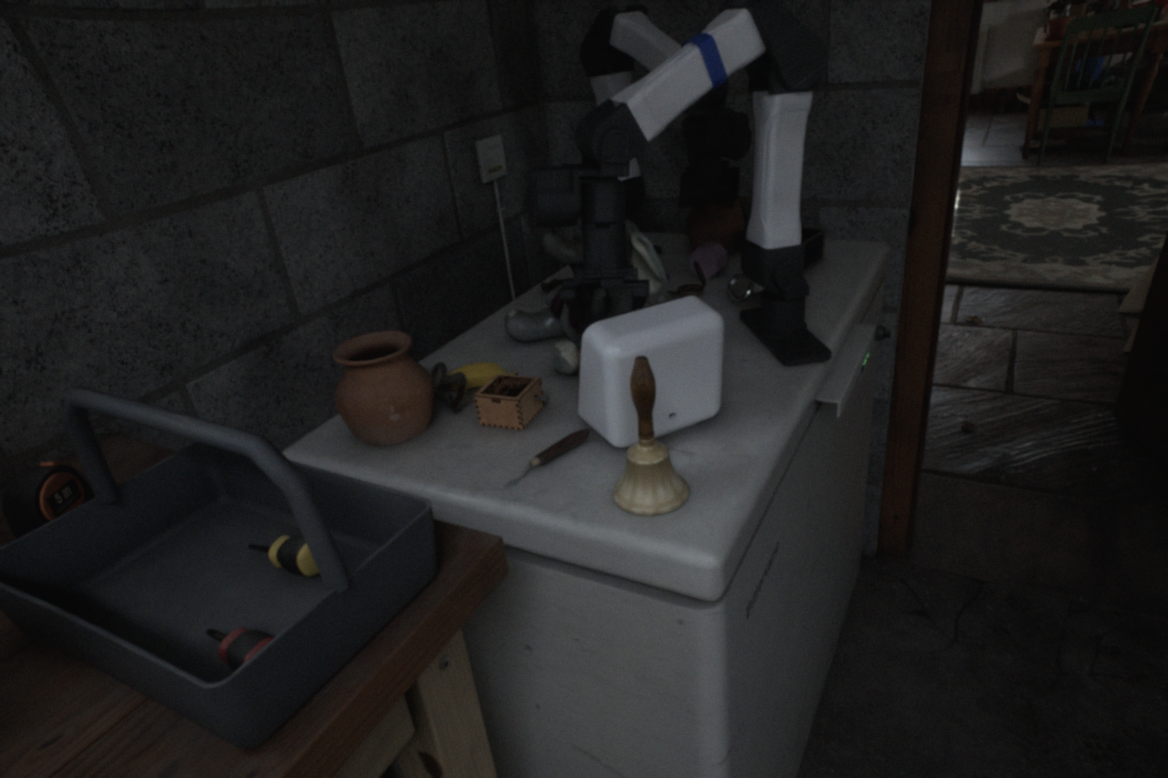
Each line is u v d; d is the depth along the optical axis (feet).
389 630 2.026
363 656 1.953
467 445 3.048
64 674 2.014
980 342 9.629
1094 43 16.452
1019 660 5.247
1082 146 18.386
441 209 4.937
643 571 2.452
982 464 7.319
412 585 2.090
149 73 3.190
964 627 5.551
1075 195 14.751
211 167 3.484
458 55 4.870
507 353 3.833
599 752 3.065
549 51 5.548
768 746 3.528
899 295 5.198
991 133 20.915
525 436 3.066
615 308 3.574
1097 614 5.547
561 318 3.771
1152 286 7.058
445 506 2.785
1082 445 7.434
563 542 2.571
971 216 14.236
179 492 2.527
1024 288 11.043
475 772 2.676
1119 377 8.521
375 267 4.487
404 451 3.057
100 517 2.322
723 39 2.886
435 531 2.394
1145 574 5.866
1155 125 19.304
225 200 3.571
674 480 2.559
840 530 4.704
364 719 1.884
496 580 2.340
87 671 2.012
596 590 2.607
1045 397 8.303
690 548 2.355
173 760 1.733
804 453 3.313
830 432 3.848
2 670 2.061
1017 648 5.339
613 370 2.658
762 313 3.601
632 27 4.305
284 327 3.976
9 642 2.152
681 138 5.391
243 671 1.625
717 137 4.091
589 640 2.755
